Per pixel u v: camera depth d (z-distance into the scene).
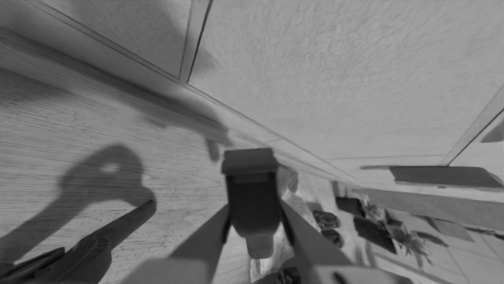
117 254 0.125
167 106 0.150
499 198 0.432
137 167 0.161
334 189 0.640
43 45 0.101
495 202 0.537
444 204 0.618
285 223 0.055
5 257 0.092
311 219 0.263
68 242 0.110
